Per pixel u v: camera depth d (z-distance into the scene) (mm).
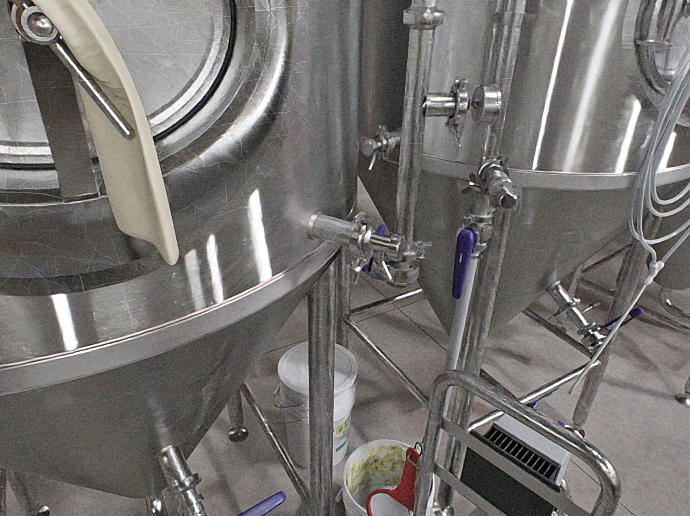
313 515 1367
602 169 1174
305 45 639
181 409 902
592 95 1088
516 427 1063
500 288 1649
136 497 1417
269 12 582
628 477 2082
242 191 629
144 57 585
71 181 532
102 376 626
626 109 1108
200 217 611
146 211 504
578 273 2727
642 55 1080
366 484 1831
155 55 590
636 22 1036
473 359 1511
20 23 394
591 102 1095
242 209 641
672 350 2819
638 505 1971
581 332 1641
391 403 2408
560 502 934
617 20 1015
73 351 580
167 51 594
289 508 1919
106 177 514
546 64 1068
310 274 814
